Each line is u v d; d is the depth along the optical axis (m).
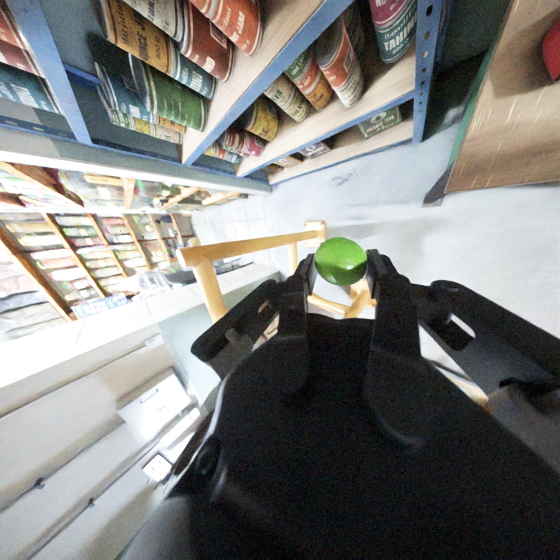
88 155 0.611
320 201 1.140
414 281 0.913
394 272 0.081
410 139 0.667
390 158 0.793
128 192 1.100
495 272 0.689
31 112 0.508
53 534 0.771
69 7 0.374
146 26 0.308
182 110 0.468
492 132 0.205
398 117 0.623
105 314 1.039
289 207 1.359
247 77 0.363
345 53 0.358
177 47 0.338
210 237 2.912
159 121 0.566
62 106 0.392
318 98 0.509
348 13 0.352
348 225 1.062
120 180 1.008
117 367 0.825
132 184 0.916
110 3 0.273
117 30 0.296
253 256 2.079
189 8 0.286
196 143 0.626
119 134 0.660
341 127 0.551
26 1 0.214
